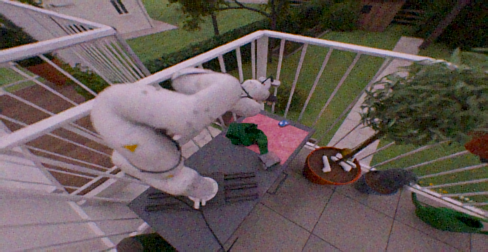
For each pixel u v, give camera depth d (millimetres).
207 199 637
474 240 964
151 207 639
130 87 243
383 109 567
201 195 581
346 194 1156
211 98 251
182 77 302
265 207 1106
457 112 364
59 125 356
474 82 385
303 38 660
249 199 669
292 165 1318
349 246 954
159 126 232
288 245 962
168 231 602
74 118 369
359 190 1158
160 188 412
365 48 585
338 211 1082
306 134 907
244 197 654
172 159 331
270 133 916
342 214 1070
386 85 458
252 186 684
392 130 502
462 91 339
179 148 357
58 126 356
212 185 656
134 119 252
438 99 354
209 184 612
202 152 837
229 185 689
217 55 585
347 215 1065
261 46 780
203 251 561
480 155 532
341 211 1082
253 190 700
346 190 1175
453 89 345
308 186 1199
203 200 615
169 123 216
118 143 249
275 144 863
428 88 385
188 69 308
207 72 295
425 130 427
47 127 343
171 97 226
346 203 1115
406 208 1088
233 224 615
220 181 696
